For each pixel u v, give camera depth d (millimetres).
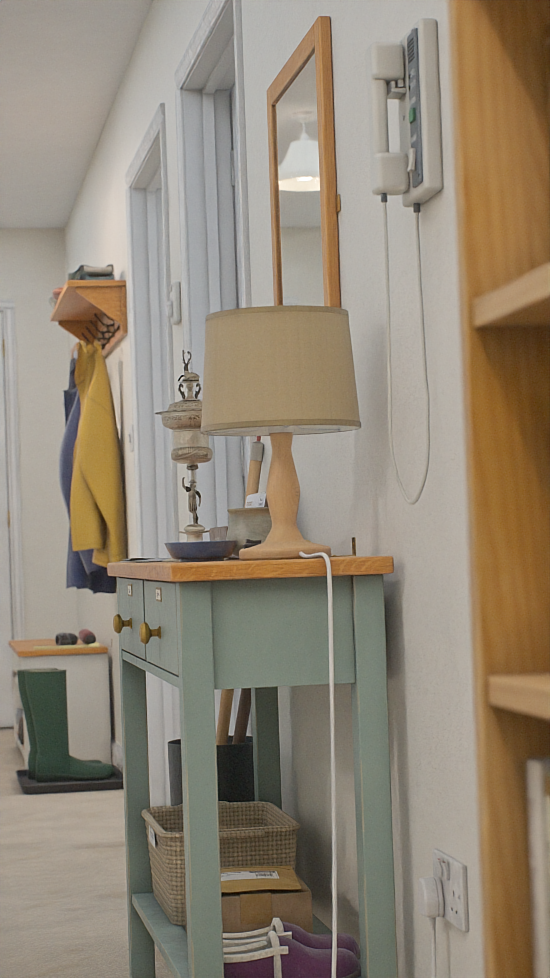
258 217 3843
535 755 1371
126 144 6309
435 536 2555
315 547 2758
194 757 2678
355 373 3007
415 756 2698
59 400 9202
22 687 6964
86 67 6206
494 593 1370
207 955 2671
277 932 2858
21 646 7639
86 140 7299
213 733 2684
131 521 6506
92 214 7677
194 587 2686
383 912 2718
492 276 1378
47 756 6861
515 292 1273
